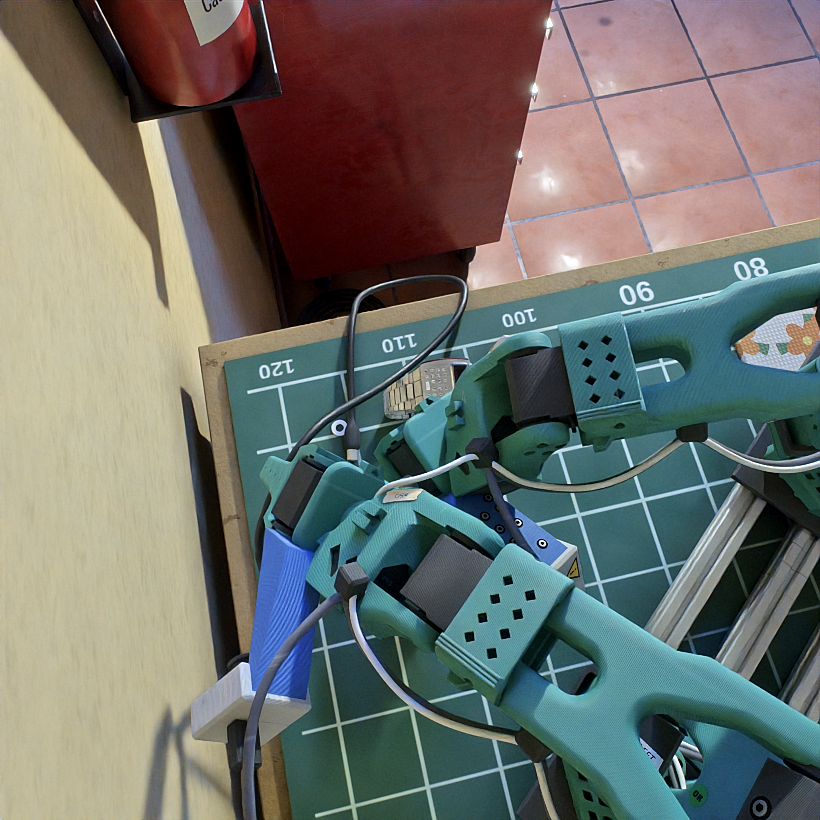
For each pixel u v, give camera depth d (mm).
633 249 1562
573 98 1696
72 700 276
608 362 285
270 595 284
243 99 557
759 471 475
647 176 1624
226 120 1245
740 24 1767
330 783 441
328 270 1362
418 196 1194
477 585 250
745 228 1578
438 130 1044
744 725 213
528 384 295
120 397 404
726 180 1621
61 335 341
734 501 475
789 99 1692
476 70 945
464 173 1161
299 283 1539
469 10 848
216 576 526
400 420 517
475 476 322
